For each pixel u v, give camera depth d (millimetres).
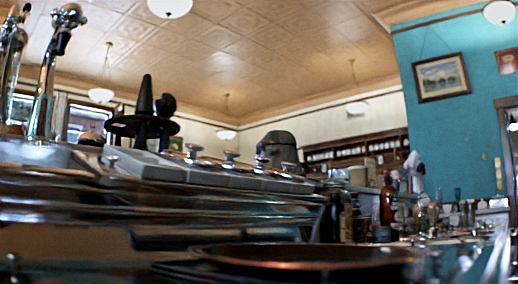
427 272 366
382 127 6785
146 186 598
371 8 4305
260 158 891
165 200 640
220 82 7151
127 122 937
